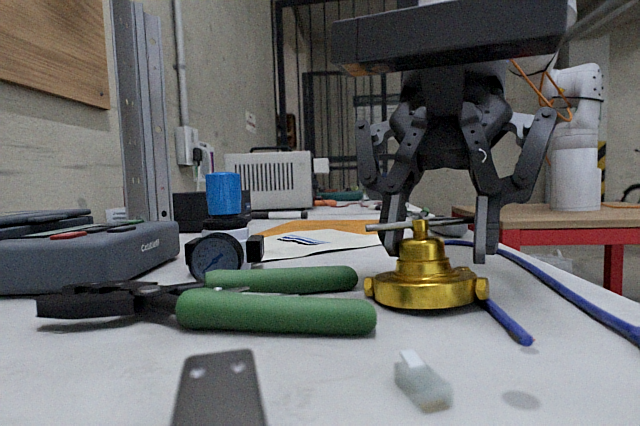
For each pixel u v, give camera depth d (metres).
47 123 0.723
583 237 0.710
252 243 0.329
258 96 2.309
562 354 0.167
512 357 0.166
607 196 4.926
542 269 0.318
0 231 0.301
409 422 0.124
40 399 0.145
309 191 1.058
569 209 0.879
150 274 0.348
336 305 0.192
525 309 0.224
